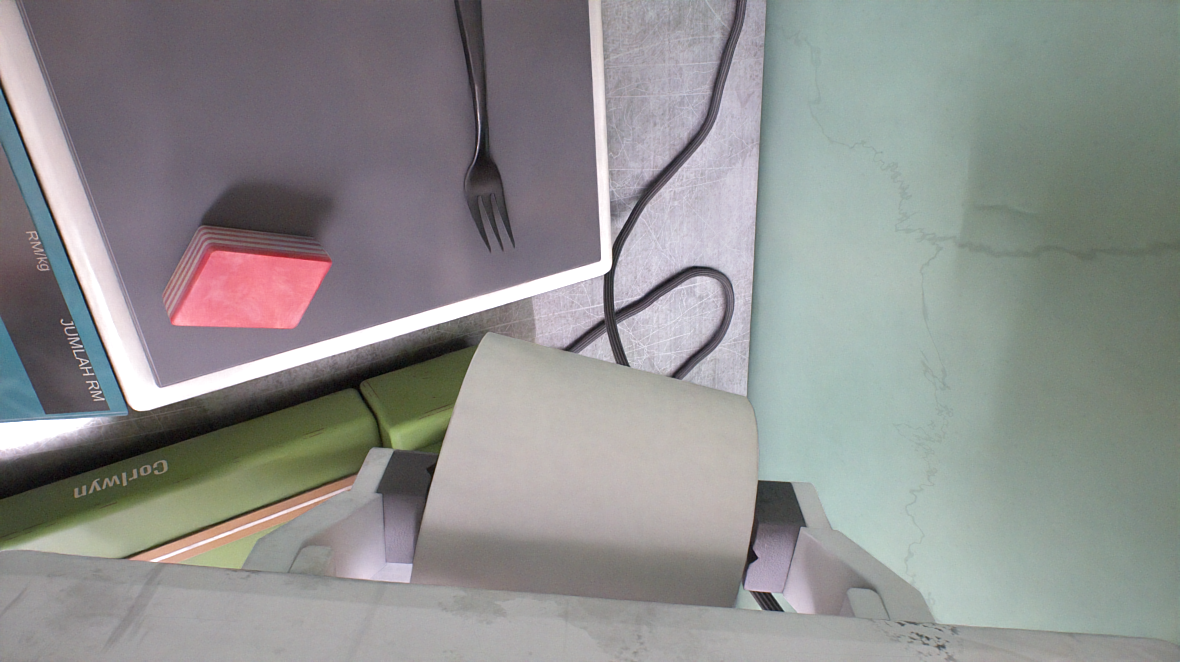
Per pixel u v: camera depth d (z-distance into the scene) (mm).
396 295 380
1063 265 421
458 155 369
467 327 517
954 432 517
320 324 365
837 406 609
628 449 145
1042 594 493
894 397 555
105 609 105
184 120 303
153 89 293
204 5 292
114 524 390
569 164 403
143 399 343
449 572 142
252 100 313
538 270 418
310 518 138
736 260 628
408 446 439
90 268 312
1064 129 399
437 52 345
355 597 111
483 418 144
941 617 576
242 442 430
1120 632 453
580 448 144
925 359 521
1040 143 412
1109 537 442
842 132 526
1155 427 403
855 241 544
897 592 132
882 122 496
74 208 301
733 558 140
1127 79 367
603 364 166
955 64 441
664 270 591
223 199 321
